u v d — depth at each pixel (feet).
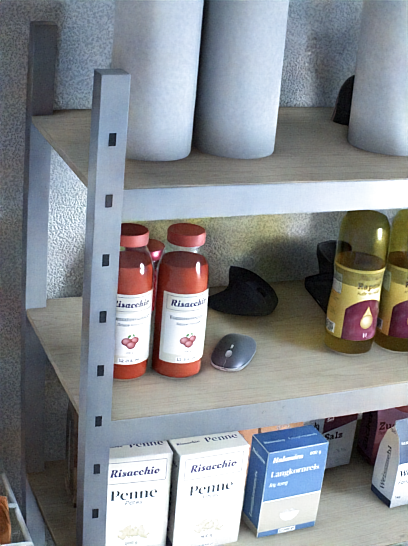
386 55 4.685
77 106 5.236
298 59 5.592
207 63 4.466
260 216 5.880
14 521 6.060
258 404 4.664
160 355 4.766
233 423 4.654
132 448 4.994
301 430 5.412
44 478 5.744
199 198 4.159
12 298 5.507
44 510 5.452
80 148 4.509
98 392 4.326
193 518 5.156
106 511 4.582
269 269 6.038
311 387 4.837
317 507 5.472
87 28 5.095
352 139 4.941
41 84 4.962
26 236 5.244
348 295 5.058
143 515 5.082
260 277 5.537
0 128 5.128
